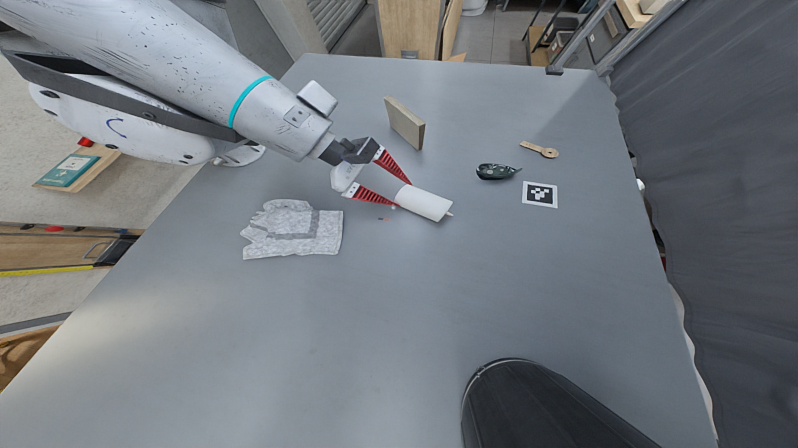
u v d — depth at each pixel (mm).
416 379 282
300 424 265
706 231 306
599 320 307
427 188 425
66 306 760
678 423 254
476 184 426
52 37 105
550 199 404
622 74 531
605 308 314
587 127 490
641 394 268
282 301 334
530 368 253
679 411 259
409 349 298
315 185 438
